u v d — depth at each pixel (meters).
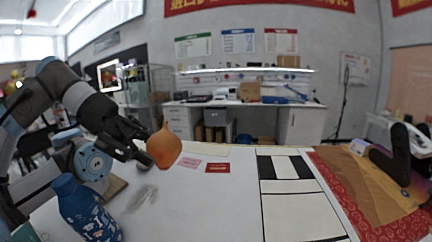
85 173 0.170
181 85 2.285
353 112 1.804
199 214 0.266
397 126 0.238
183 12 1.868
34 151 0.784
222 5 1.732
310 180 0.337
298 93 1.696
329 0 1.332
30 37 1.340
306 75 1.818
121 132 0.187
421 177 0.164
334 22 1.446
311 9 1.476
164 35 2.067
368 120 1.395
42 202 0.088
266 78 1.971
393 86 1.171
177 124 1.869
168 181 0.375
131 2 1.922
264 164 0.439
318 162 0.417
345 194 0.255
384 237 0.106
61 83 0.129
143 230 0.209
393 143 0.248
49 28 1.688
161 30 2.044
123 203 0.270
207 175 0.407
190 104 1.715
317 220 0.211
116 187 0.309
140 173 0.401
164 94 2.150
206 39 1.967
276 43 1.782
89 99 0.156
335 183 0.303
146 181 0.366
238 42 1.893
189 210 0.276
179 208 0.280
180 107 1.773
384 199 0.186
